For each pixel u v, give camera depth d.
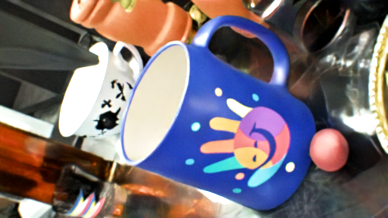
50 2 0.741
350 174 0.341
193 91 0.330
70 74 1.113
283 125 0.363
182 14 0.520
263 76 0.458
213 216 0.444
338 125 0.365
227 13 0.462
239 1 0.455
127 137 0.385
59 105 1.186
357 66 0.371
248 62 0.485
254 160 0.353
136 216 0.553
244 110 0.348
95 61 0.176
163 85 0.401
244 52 0.496
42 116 1.266
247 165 0.353
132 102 0.396
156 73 0.395
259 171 0.358
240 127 0.345
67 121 0.620
